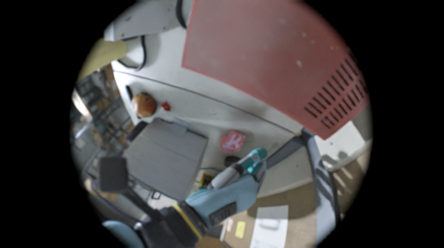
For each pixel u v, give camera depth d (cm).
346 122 8.5
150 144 30.3
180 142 33.9
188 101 29.7
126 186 5.0
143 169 24.9
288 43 6.2
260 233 30.1
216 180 13.6
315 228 13.7
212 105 28.6
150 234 5.9
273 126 28.0
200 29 7.2
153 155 28.5
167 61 22.0
